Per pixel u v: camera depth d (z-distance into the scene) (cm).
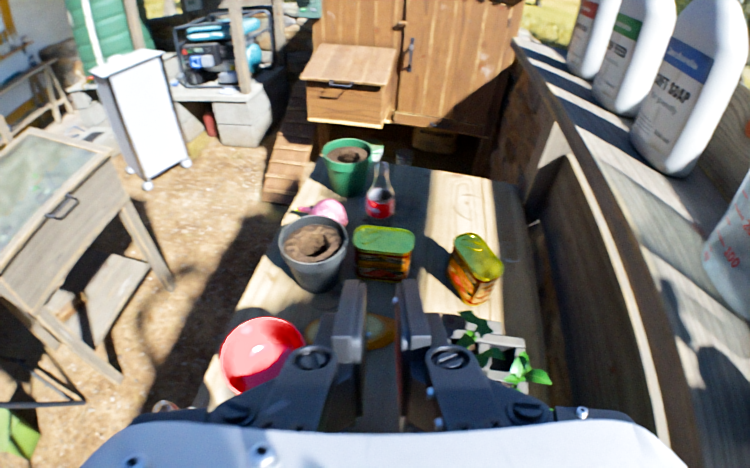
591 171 25.5
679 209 21.4
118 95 160.3
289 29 245.8
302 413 5.9
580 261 55.5
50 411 101.8
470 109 181.4
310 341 49.4
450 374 7.1
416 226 71.1
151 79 173.6
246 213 198.1
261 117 247.5
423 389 7.7
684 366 12.3
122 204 112.3
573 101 34.7
